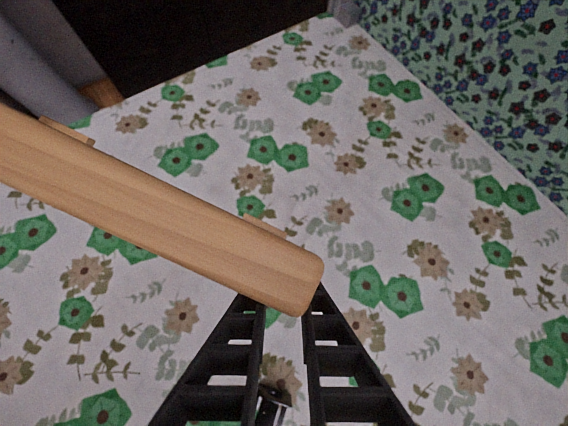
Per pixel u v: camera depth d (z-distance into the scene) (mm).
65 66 1332
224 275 83
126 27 1036
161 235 81
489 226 460
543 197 485
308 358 84
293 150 501
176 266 416
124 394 354
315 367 77
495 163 507
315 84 561
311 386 75
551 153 442
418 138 521
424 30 510
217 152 493
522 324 405
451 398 367
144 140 496
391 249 439
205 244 83
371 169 492
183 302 398
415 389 369
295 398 360
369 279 420
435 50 512
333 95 552
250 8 1272
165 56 1218
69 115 1227
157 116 517
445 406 363
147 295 399
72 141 82
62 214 439
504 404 366
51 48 1242
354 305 405
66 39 1248
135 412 348
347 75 574
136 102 527
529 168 483
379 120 533
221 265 83
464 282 424
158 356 371
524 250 447
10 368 360
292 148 502
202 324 388
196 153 490
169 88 543
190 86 547
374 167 494
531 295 421
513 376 379
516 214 470
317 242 439
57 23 1183
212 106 530
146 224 81
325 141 511
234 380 365
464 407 363
